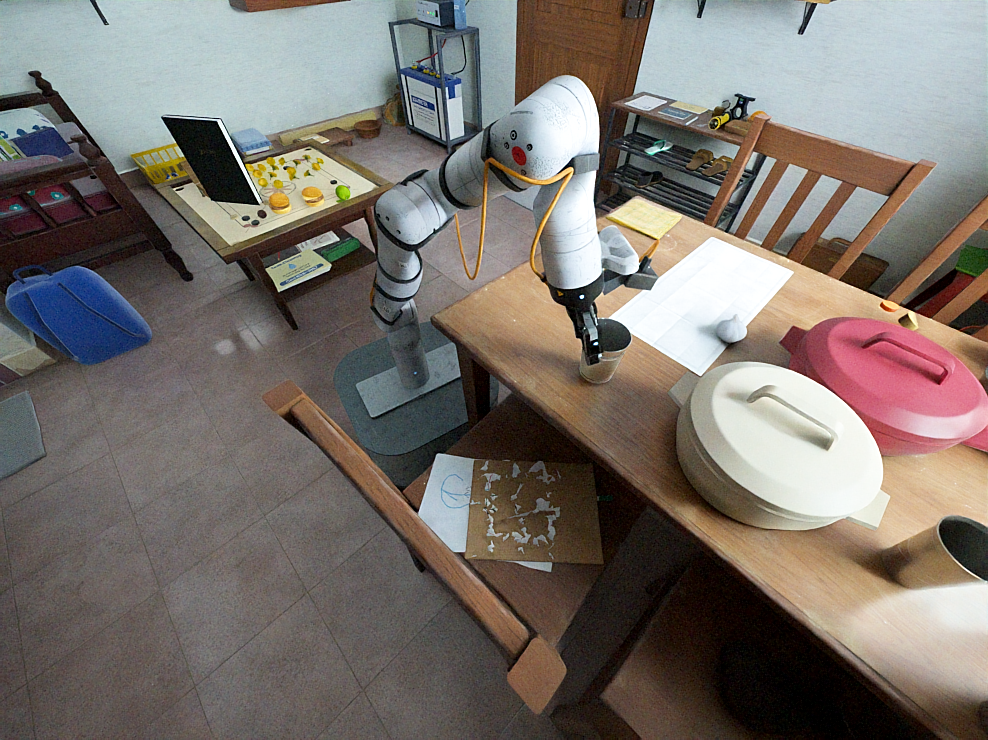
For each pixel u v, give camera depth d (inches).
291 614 42.67
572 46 89.71
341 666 39.84
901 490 21.77
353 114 131.76
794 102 67.32
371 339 69.30
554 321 30.18
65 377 63.13
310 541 47.51
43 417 58.29
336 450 15.83
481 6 100.86
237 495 51.05
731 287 33.02
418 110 119.21
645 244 37.09
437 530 31.48
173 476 52.62
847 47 59.57
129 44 90.14
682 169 76.22
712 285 33.13
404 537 13.78
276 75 111.90
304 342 68.65
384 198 22.62
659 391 25.98
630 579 45.24
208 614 42.59
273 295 63.97
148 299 75.45
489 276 81.22
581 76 92.08
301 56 113.42
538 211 16.69
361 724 37.07
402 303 33.50
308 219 57.61
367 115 131.04
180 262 75.99
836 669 26.04
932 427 20.11
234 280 79.45
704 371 27.08
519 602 28.31
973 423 20.29
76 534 47.74
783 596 18.39
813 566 19.22
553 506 32.58
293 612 42.79
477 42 105.41
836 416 19.32
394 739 36.43
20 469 52.81
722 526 20.41
